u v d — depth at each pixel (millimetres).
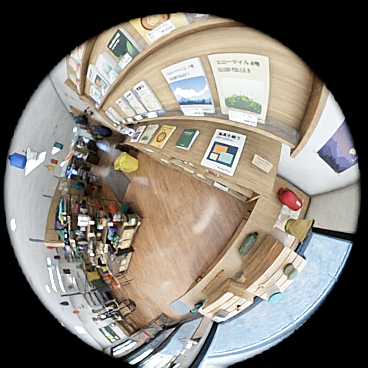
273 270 295
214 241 1199
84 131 5853
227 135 480
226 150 473
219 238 1177
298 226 350
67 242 700
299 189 506
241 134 450
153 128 793
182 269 1312
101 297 2048
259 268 393
